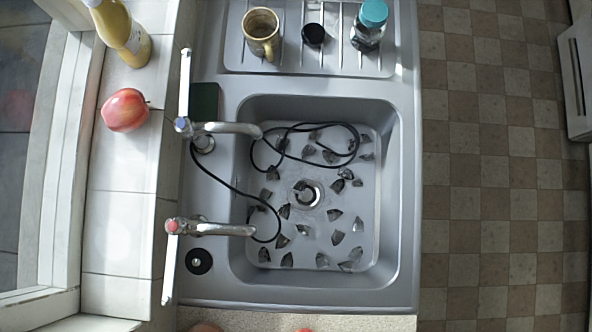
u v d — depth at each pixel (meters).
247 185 1.025
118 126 0.650
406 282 0.835
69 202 0.649
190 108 0.856
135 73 0.724
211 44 0.911
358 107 0.943
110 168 0.698
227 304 0.827
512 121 1.819
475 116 1.822
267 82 0.898
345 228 1.017
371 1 0.784
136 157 0.701
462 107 1.828
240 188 0.948
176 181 0.841
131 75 0.724
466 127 1.814
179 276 0.835
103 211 0.687
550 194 1.768
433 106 1.828
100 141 0.706
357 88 0.896
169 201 0.799
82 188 0.683
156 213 0.722
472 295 1.703
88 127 0.696
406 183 0.865
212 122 0.710
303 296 0.831
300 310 0.826
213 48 0.910
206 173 0.868
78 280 0.666
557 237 1.738
